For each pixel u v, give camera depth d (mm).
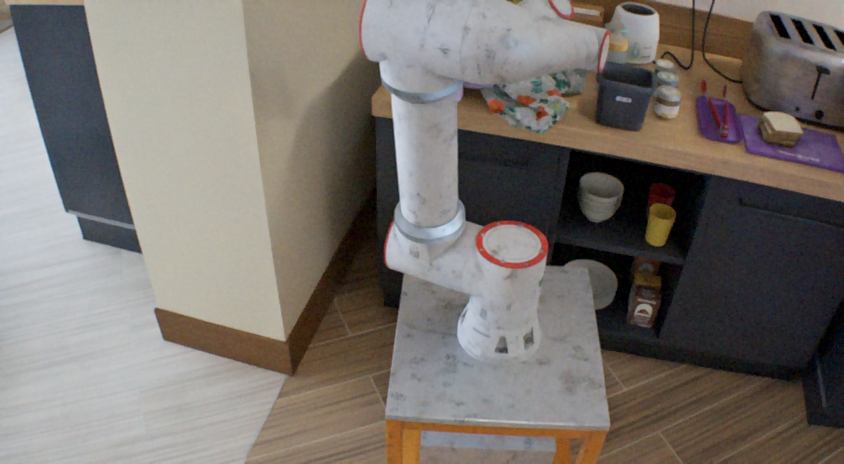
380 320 1964
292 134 1542
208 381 1768
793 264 1493
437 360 1199
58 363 1781
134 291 2024
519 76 851
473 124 1494
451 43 827
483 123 1486
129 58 1329
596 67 1171
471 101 1519
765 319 1610
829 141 1434
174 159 1462
